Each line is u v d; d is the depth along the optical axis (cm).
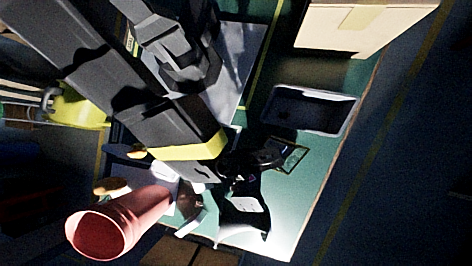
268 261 125.2
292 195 41.0
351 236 109.8
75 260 172.1
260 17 36.9
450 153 92.2
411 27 88.1
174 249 110.3
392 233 104.2
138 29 23.6
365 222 106.7
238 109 40.9
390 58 91.9
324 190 109.3
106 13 125.0
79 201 158.9
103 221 38.1
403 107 93.8
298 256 119.6
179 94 42.7
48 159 159.8
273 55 37.5
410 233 102.0
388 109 95.5
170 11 24.2
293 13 35.5
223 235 31.4
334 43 30.6
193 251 111.3
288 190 41.0
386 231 104.8
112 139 50.3
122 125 48.8
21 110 145.0
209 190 45.7
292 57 36.7
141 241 149.3
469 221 94.7
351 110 30.4
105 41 7.3
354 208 106.9
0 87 160.0
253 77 39.0
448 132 91.0
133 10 20.7
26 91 153.5
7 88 151.6
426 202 97.9
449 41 85.7
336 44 30.8
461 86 87.2
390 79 93.3
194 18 34.0
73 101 98.8
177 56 33.1
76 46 7.4
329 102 34.9
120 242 35.2
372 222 105.8
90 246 32.8
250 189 21.1
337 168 105.7
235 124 41.5
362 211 106.1
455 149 91.4
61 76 142.4
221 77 39.8
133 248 152.6
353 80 34.8
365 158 101.5
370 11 22.5
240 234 45.6
